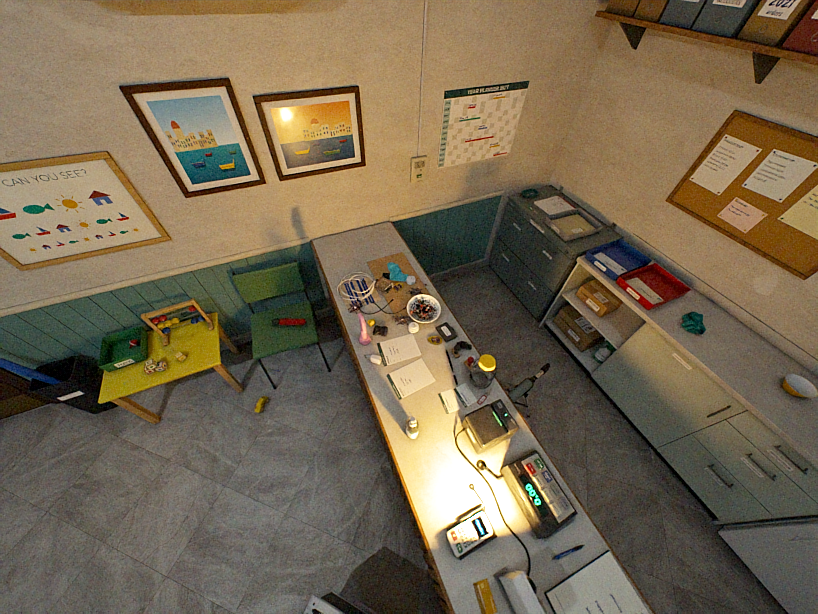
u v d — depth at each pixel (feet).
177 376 6.482
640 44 6.459
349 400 7.920
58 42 3.856
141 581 5.650
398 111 6.154
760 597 5.819
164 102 4.607
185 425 7.395
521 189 9.326
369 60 5.342
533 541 3.817
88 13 3.797
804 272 5.296
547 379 8.498
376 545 6.075
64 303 6.041
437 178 7.713
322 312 9.360
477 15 5.563
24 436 7.139
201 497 6.485
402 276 6.631
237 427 7.403
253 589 5.624
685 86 6.006
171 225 5.870
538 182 9.430
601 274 7.036
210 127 5.043
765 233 5.577
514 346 9.150
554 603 3.447
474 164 7.897
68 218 5.113
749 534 5.761
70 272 5.719
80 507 6.321
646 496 6.786
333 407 7.788
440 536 3.814
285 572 5.782
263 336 7.228
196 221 6.008
